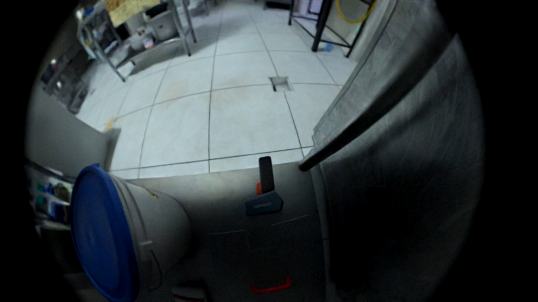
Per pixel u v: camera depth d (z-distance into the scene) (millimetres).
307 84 802
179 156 612
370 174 231
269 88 775
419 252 65
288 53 948
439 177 67
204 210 345
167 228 213
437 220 53
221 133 659
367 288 150
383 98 96
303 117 699
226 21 1315
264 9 1568
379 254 163
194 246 304
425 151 96
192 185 371
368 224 223
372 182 225
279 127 673
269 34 1103
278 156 617
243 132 661
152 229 167
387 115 170
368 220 226
